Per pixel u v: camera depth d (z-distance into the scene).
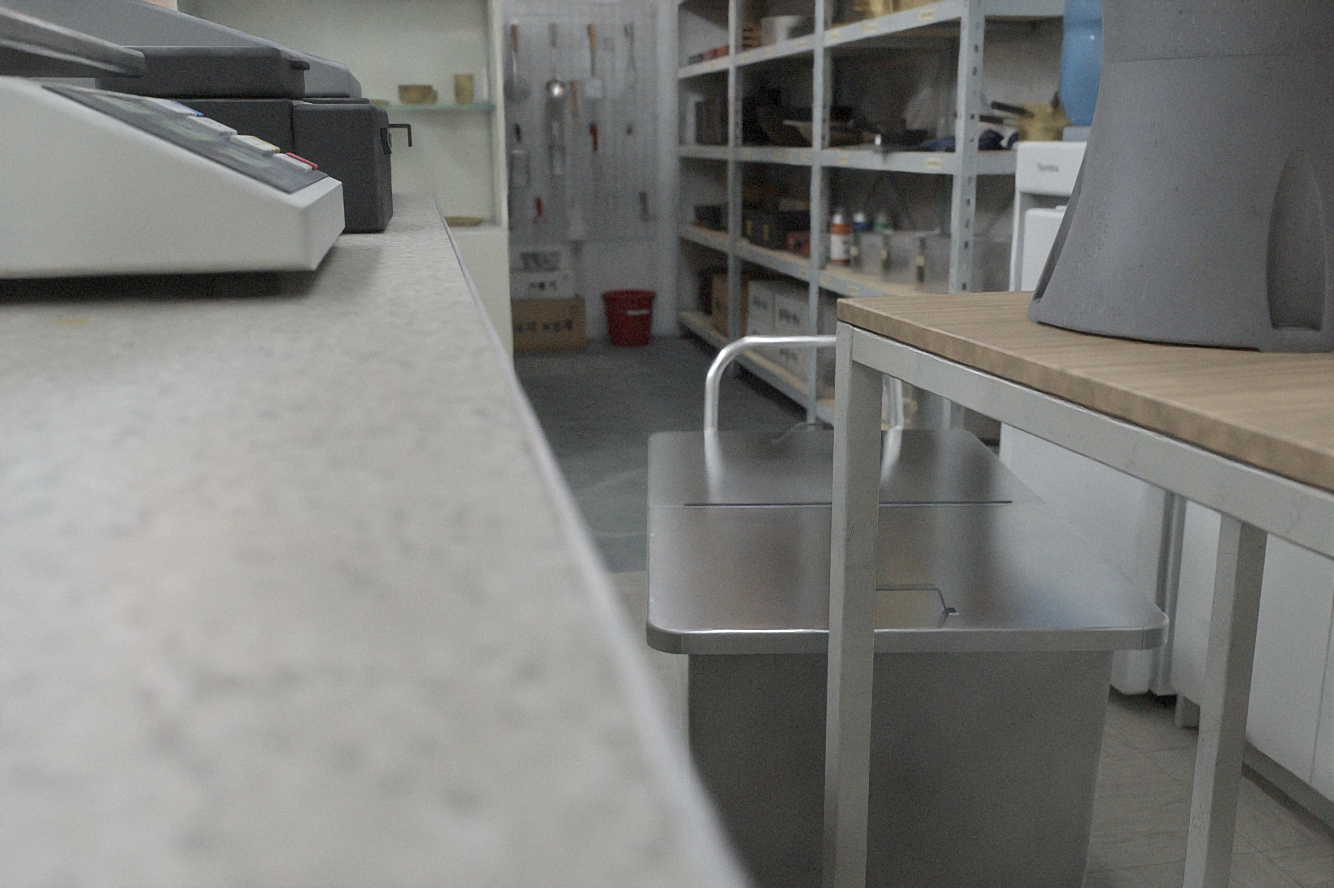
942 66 4.048
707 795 1.466
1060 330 0.769
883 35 3.942
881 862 1.500
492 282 3.763
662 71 6.088
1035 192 2.740
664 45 6.062
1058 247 0.816
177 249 0.527
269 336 0.442
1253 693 1.926
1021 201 2.816
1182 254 0.708
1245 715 1.083
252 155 0.651
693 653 1.348
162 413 0.319
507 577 0.198
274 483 0.253
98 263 0.522
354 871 0.119
